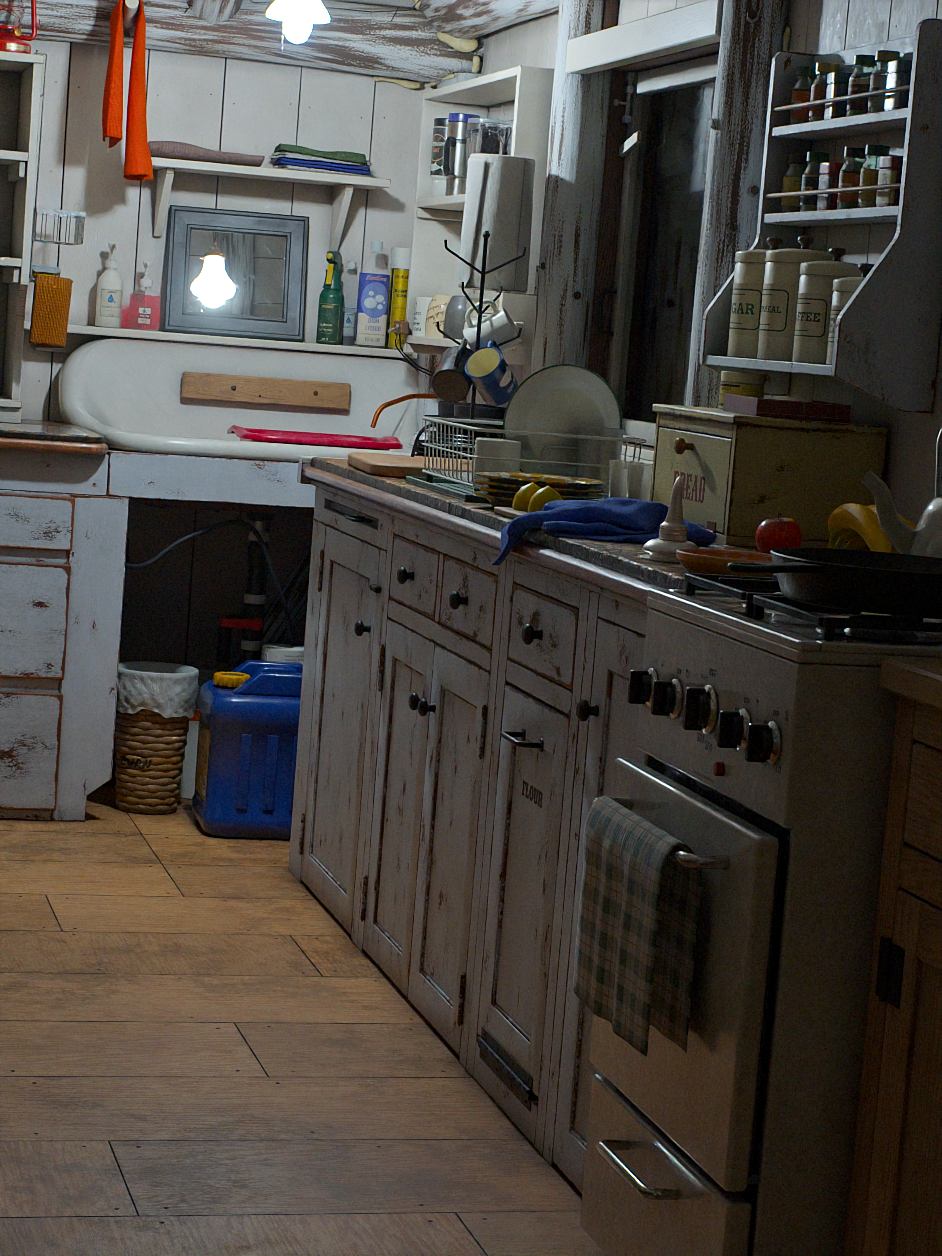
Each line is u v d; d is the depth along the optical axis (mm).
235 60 6698
